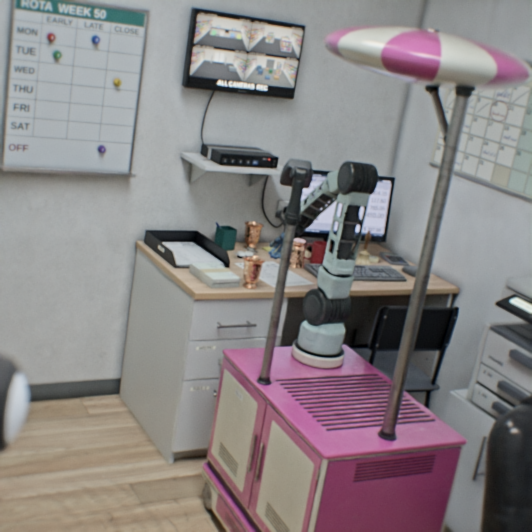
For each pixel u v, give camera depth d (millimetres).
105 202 3616
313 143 4006
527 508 1783
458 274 3857
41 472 3232
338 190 2946
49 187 3481
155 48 3500
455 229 3873
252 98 3781
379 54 2199
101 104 3457
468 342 3802
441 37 2257
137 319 3732
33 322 3641
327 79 3929
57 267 3610
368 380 2975
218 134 3760
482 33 3721
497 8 3643
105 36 3375
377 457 2508
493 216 3667
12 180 3401
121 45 3417
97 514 3035
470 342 3791
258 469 2764
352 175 2824
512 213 3571
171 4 3471
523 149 3510
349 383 2919
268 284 3439
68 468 3288
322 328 2988
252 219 3985
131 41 3430
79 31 3322
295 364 3006
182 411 3360
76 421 3645
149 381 3613
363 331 4435
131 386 3798
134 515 3065
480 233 3735
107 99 3462
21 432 3486
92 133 3479
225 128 3767
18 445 3388
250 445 2830
